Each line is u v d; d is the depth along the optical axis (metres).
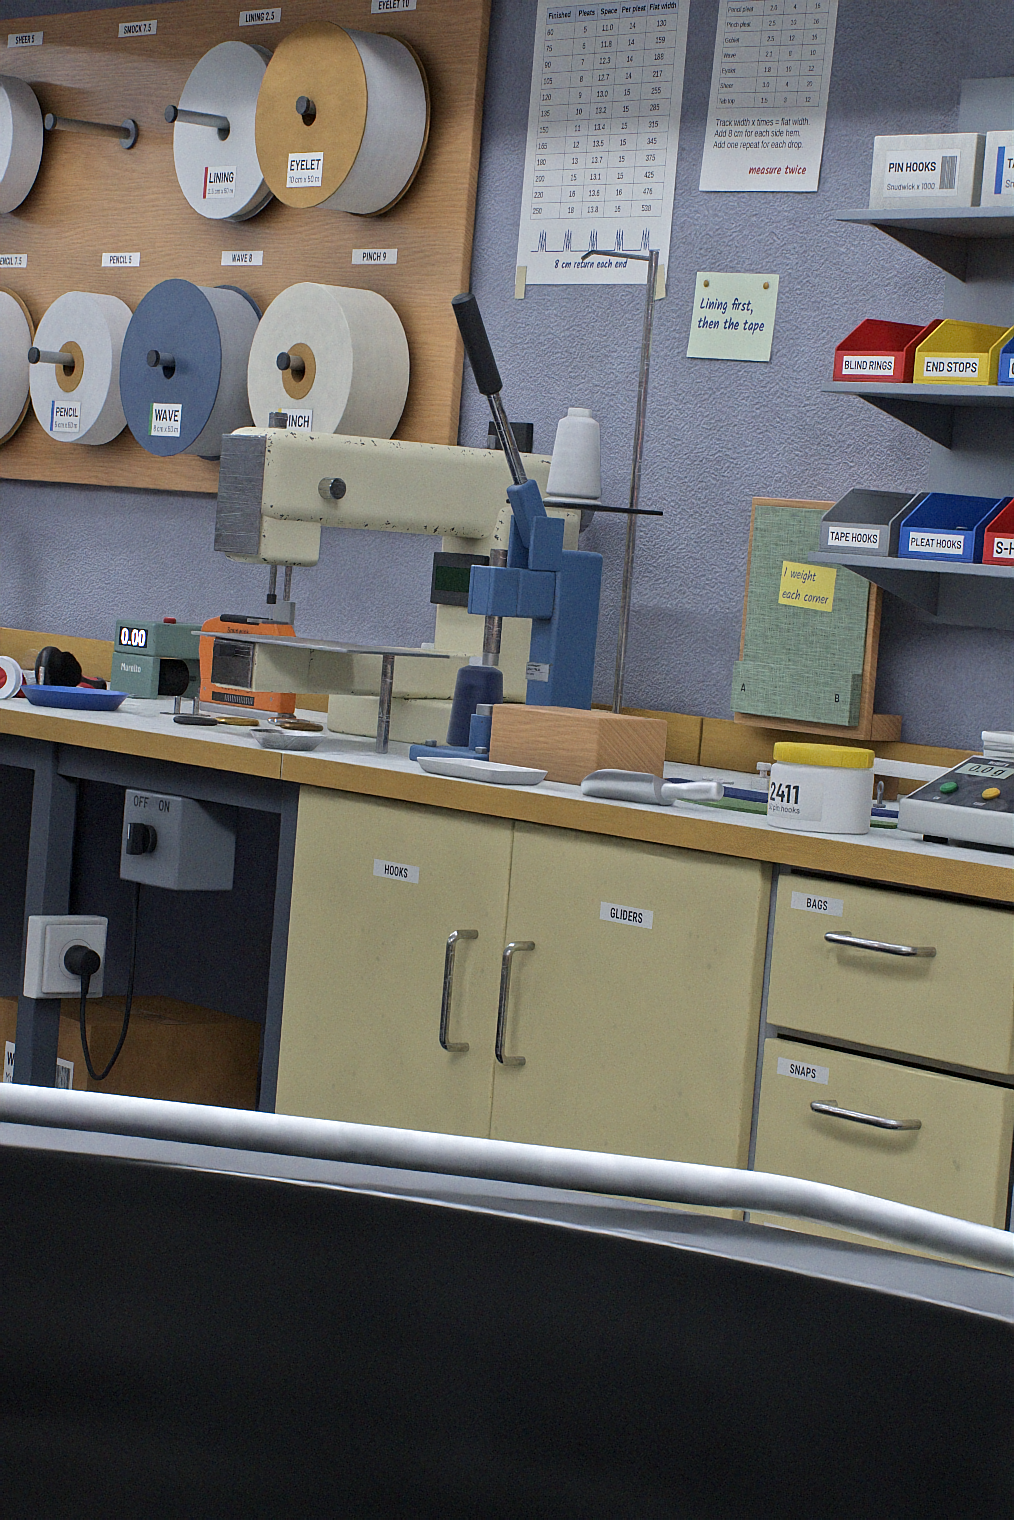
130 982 4.578
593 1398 0.324
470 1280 0.331
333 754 4.259
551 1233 0.328
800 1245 0.326
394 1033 4.086
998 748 3.666
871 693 4.334
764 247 4.583
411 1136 0.341
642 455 4.618
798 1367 0.314
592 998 3.837
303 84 5.051
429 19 5.051
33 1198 0.344
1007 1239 0.325
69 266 5.714
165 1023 4.956
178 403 5.288
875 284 4.436
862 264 4.454
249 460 4.438
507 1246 0.330
